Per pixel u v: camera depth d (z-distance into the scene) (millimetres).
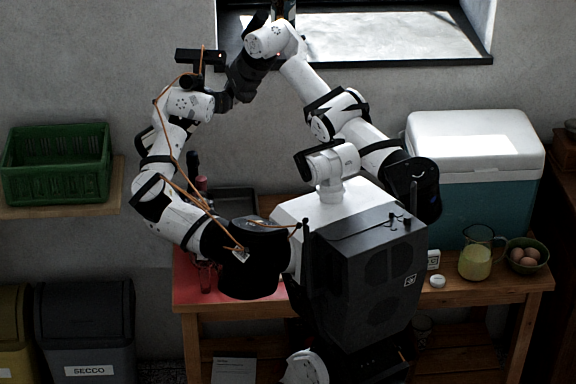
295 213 1922
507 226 2671
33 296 3033
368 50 2711
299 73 2196
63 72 2617
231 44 2736
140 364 3345
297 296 1992
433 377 3053
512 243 2654
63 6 2492
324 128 2132
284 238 1883
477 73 2734
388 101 2772
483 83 2756
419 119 2655
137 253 3047
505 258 2684
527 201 2617
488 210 2626
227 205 2879
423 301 2647
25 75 2611
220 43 2741
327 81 2711
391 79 2725
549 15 2627
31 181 2546
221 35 2783
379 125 2821
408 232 1832
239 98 2360
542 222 2958
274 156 2858
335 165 1902
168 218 1941
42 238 2981
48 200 2579
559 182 2748
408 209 2024
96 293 2908
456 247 2705
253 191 2888
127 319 2878
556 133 2783
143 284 3133
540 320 3006
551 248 2882
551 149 2843
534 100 2806
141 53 2604
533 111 2830
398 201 1946
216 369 3080
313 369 2108
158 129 2101
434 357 3126
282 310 2622
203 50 2202
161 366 3338
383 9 2938
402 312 1964
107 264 3067
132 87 2669
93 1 2492
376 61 2665
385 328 1970
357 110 2162
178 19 2550
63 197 2585
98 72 2628
